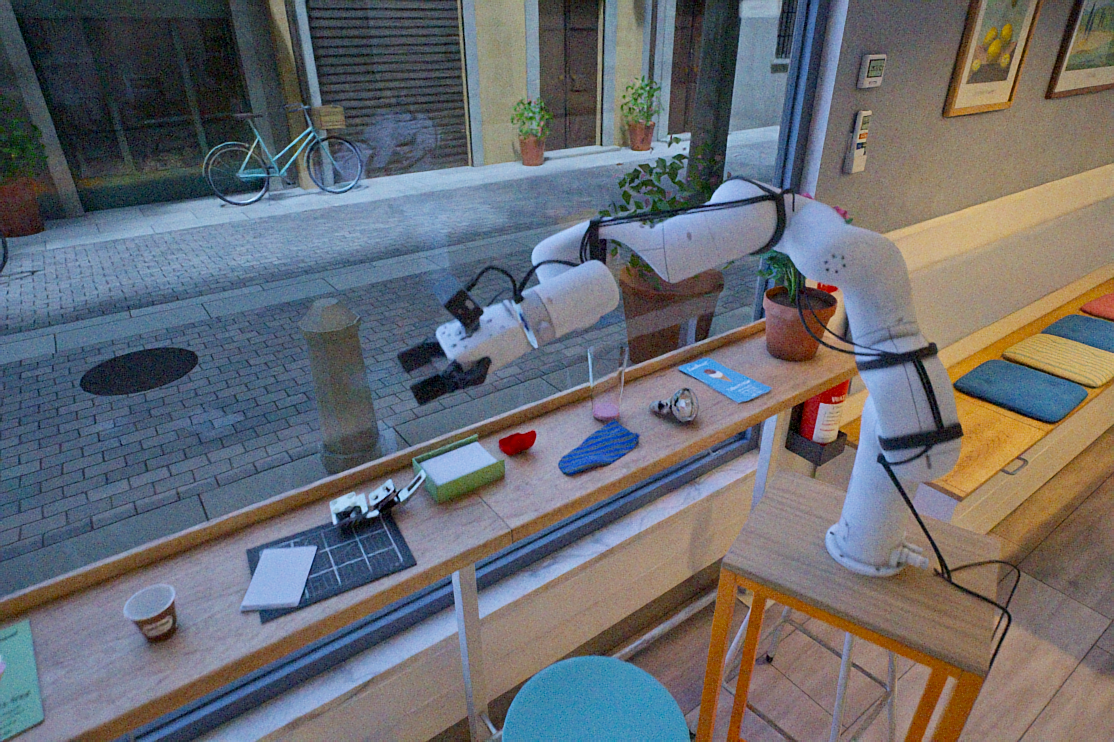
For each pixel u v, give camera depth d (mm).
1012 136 2457
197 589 1024
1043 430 2400
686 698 1951
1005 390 2576
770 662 2059
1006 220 2707
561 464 1305
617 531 1938
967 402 2581
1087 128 2859
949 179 2295
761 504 1215
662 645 2119
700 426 1428
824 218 861
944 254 2486
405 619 1615
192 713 1380
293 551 1085
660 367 1665
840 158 1865
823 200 1895
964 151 2282
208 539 1120
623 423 1442
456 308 796
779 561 1086
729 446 2238
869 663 2052
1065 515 2660
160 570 1061
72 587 1017
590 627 2020
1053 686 1976
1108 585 2328
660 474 2102
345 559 1075
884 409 862
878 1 1700
